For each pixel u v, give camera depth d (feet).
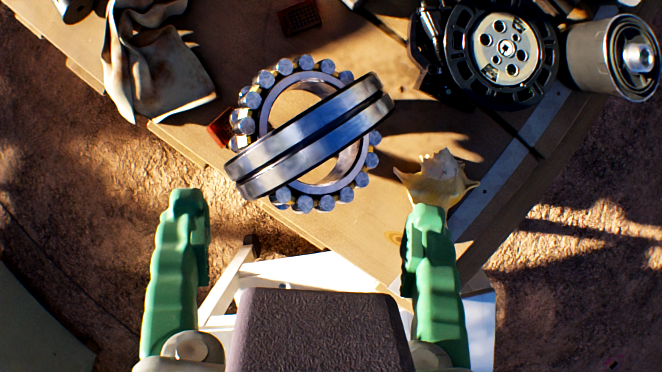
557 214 3.121
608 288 3.313
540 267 3.289
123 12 1.010
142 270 3.630
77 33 1.209
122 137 3.214
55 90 3.114
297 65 0.964
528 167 1.249
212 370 0.242
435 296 0.415
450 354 0.335
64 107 3.163
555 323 3.474
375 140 1.079
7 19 2.878
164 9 1.068
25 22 1.318
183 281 0.392
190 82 1.244
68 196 3.459
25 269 3.888
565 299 3.379
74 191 3.433
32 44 2.967
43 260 3.782
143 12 1.070
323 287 2.670
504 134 1.223
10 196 3.563
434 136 1.246
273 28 1.178
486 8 0.954
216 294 2.401
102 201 3.433
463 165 1.223
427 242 0.512
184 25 1.190
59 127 3.230
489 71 1.025
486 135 1.230
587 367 3.668
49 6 1.171
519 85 1.053
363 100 0.826
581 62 0.893
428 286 0.437
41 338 3.365
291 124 0.776
